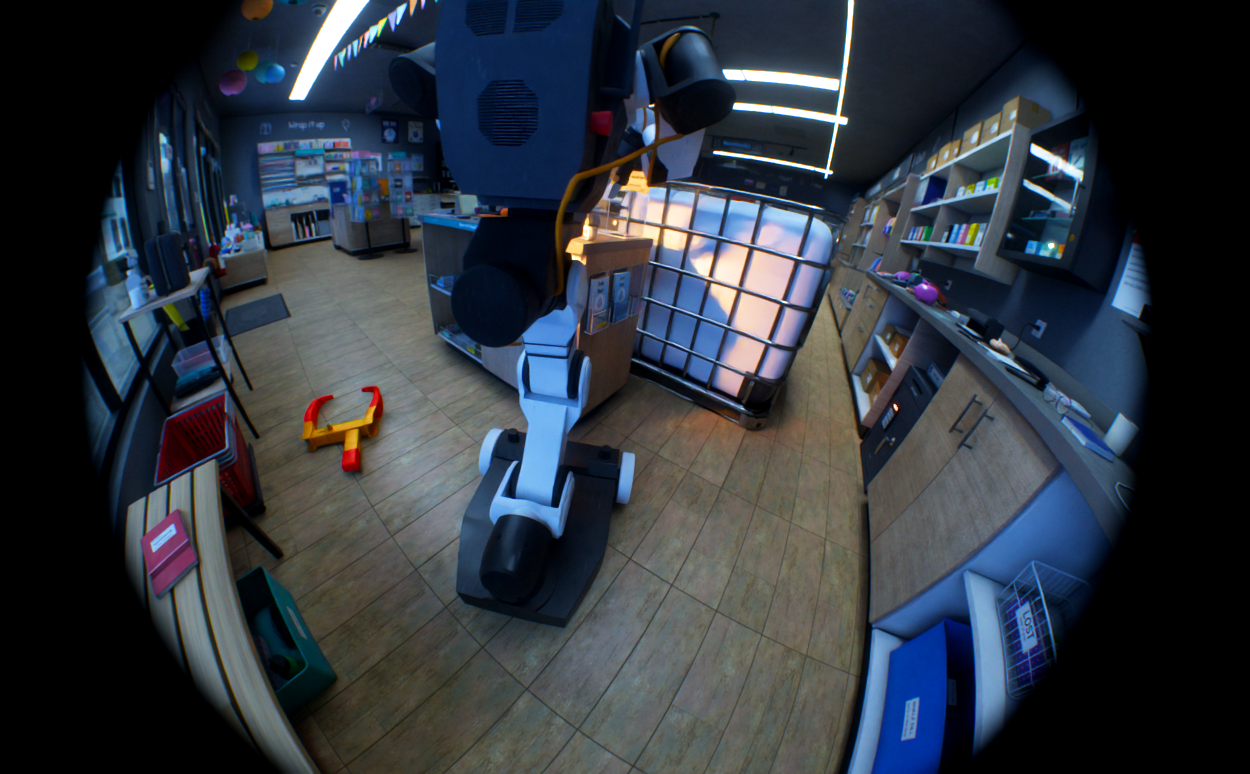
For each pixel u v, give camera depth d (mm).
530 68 266
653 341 1837
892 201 3349
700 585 883
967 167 1347
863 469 1396
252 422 1065
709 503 1188
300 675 336
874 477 1146
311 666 371
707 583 890
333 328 2004
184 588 219
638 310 1514
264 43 1353
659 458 1387
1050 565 288
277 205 4207
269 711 158
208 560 295
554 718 512
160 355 687
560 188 359
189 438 643
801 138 4895
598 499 968
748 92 3502
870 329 2069
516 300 363
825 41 1785
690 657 680
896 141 3307
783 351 1428
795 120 4066
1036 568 315
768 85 3102
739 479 1317
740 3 1634
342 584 665
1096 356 406
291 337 1795
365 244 4096
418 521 931
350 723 354
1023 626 229
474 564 713
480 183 361
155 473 392
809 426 1724
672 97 356
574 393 838
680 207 1456
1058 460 290
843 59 1899
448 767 349
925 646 441
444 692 510
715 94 346
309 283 2831
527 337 685
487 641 656
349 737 322
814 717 495
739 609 811
